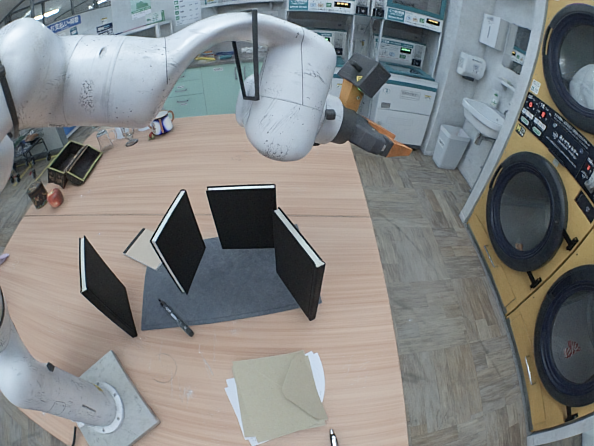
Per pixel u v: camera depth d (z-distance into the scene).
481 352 1.196
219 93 2.213
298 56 0.212
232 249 0.700
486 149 1.936
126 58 0.141
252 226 0.640
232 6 1.966
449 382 1.102
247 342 0.535
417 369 1.171
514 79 1.390
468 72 1.725
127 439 0.334
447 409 1.000
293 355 0.497
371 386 0.473
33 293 0.533
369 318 0.581
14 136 0.096
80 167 0.936
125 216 0.775
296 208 0.816
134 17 1.851
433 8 1.717
